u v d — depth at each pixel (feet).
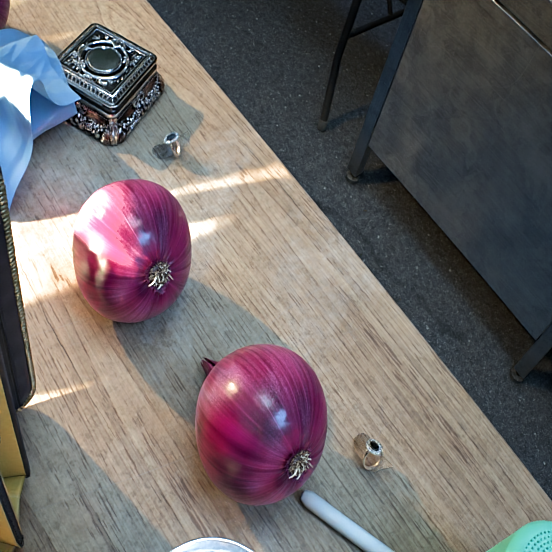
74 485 1.231
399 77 5.163
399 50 5.055
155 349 1.420
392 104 5.336
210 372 1.225
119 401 1.340
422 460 1.421
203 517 1.256
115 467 1.268
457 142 4.947
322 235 1.688
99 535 1.194
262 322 1.515
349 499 1.339
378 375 1.509
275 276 1.590
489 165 4.784
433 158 5.204
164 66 1.890
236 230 1.636
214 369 1.214
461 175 5.038
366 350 1.537
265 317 1.524
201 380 1.406
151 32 1.958
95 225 1.263
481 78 4.549
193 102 1.837
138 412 1.337
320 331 1.537
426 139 5.187
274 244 1.639
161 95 1.825
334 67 6.051
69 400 1.316
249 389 1.135
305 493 1.298
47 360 1.349
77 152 1.654
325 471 1.360
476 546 1.341
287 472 1.142
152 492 1.259
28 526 1.171
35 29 1.861
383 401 1.477
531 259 4.787
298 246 1.653
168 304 1.366
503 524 1.380
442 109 4.941
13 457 1.109
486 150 4.755
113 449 1.285
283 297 1.563
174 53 1.929
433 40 4.757
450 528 1.351
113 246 1.250
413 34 4.883
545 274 4.731
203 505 1.268
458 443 1.462
